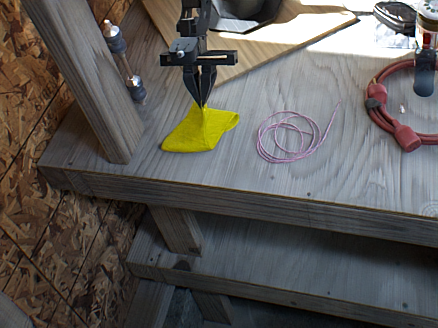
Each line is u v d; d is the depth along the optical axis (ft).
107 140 3.367
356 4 4.379
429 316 4.243
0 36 3.305
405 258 4.577
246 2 4.250
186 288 5.392
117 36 3.419
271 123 3.615
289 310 5.815
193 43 3.240
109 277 4.687
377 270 4.537
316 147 3.407
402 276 4.478
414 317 4.297
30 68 3.577
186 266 4.785
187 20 3.424
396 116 3.518
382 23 4.116
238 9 4.259
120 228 4.828
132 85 3.705
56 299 3.981
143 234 5.068
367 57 3.933
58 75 3.865
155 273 4.934
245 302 5.936
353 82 3.778
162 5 4.661
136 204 5.099
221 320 5.744
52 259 3.907
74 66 2.922
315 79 3.846
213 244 4.894
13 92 3.434
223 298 5.458
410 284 4.426
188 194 3.461
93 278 4.443
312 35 4.123
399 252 4.619
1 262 3.416
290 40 4.116
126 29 4.560
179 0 4.680
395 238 3.239
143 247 4.975
